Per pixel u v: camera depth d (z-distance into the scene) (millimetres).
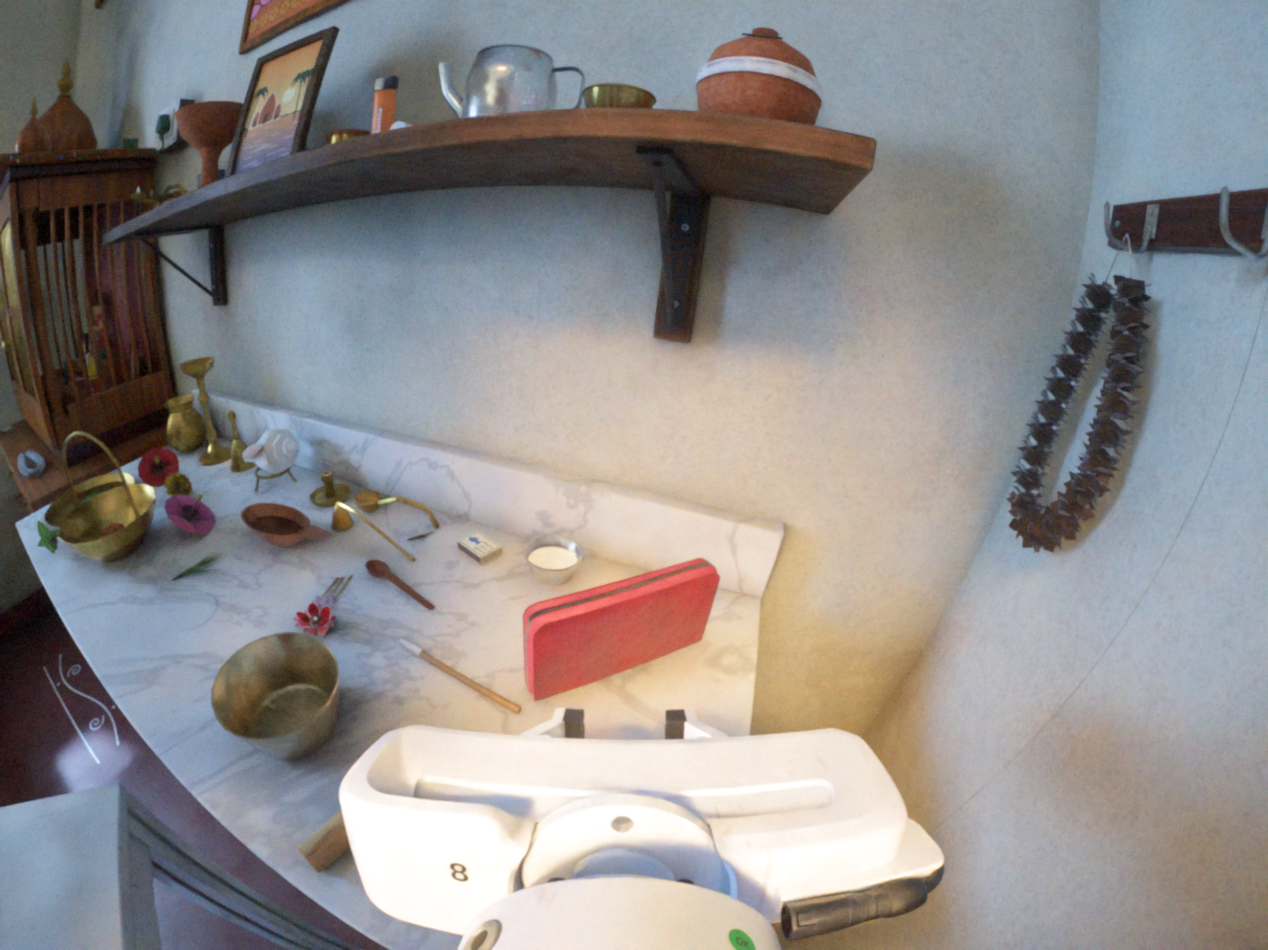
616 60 369
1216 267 136
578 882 74
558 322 517
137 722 257
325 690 354
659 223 327
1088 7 169
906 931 304
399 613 465
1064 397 303
